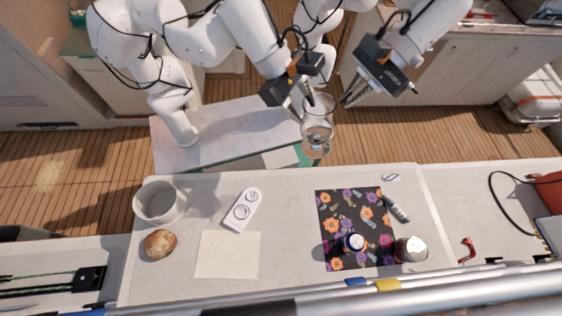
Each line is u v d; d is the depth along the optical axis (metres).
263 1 0.367
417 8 0.396
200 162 1.056
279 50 0.407
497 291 0.305
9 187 1.650
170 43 0.416
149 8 0.448
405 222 0.875
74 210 1.620
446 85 2.091
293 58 0.460
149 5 0.448
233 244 0.788
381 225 0.871
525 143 2.335
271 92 0.424
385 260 0.813
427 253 0.755
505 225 1.084
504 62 1.898
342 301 0.287
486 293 0.303
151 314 0.384
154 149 1.064
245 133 1.154
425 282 0.447
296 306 0.276
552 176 1.117
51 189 1.672
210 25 0.391
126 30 0.479
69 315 0.470
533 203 1.155
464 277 0.459
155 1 0.442
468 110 2.479
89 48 1.606
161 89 0.782
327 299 0.291
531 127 2.348
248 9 0.356
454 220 1.071
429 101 2.288
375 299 0.289
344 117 2.263
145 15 0.458
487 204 1.127
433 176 1.172
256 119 1.201
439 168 1.201
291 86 0.462
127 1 0.466
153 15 0.448
